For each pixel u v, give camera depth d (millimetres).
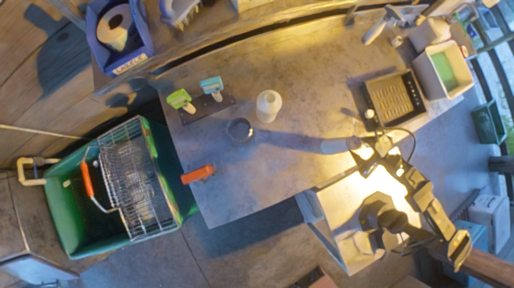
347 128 844
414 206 400
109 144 919
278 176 812
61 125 760
